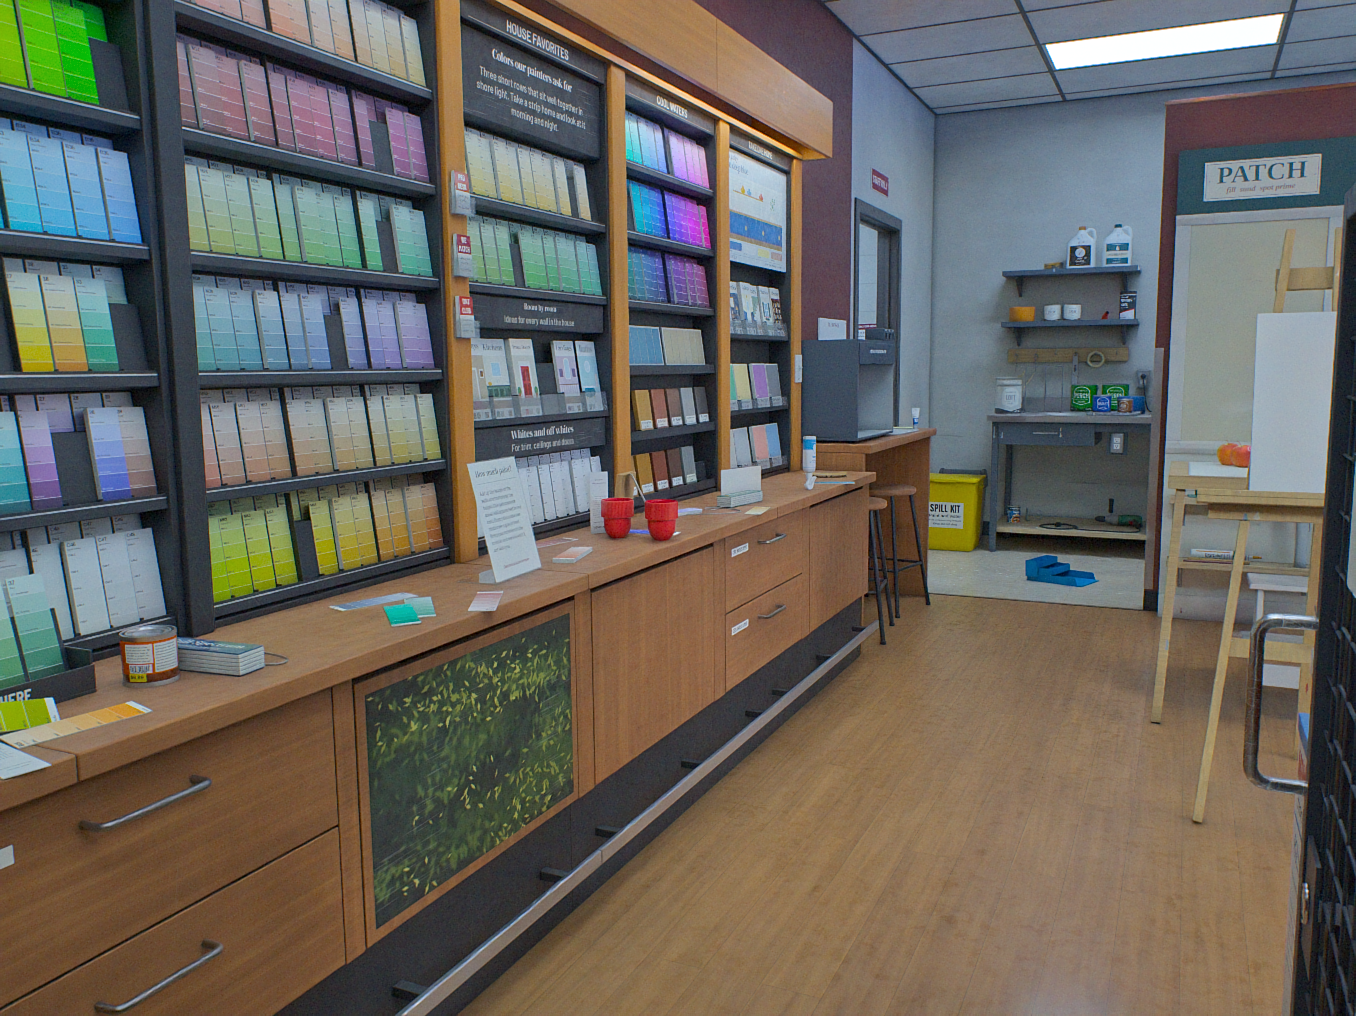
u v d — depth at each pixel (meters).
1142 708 3.848
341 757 1.699
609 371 3.073
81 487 1.648
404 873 1.850
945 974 2.183
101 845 1.322
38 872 1.249
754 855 2.723
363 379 2.165
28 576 1.484
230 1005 1.517
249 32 1.868
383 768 1.788
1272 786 0.767
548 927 2.354
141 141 1.688
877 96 6.219
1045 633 4.929
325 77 2.149
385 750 1.791
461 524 2.449
